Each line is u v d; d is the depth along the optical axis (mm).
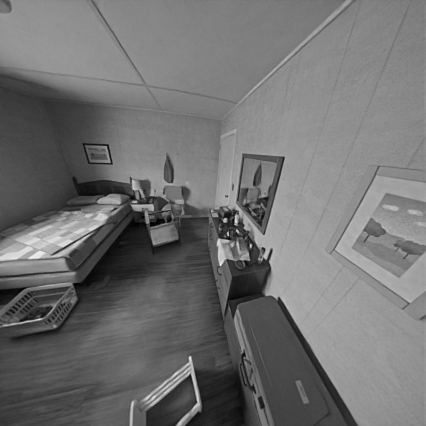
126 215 2570
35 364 870
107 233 1811
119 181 2694
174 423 751
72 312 1228
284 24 614
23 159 1611
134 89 1534
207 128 2710
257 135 1300
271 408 490
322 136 632
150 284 1660
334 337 571
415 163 337
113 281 1618
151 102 1975
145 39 790
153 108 2276
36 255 1144
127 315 1295
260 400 530
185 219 3405
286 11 553
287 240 917
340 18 502
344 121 526
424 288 317
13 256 1091
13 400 712
